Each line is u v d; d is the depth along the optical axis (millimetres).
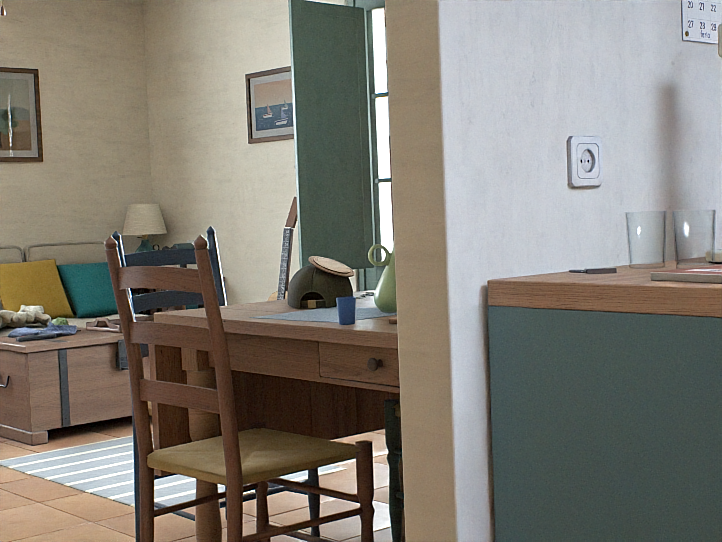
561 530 1705
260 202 6745
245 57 6762
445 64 1735
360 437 5134
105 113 7397
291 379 3369
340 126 5874
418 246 1790
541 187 1885
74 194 7263
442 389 1772
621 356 1605
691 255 2172
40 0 7095
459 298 1763
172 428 3105
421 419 1811
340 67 5869
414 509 1836
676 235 2139
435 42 1734
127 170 7508
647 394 1577
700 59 2182
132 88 7523
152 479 2813
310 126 5727
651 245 2088
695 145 2176
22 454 5053
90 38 7320
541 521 1733
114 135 7442
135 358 2780
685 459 1538
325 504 4005
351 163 5932
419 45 1760
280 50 6511
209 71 7044
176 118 7351
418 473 1824
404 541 3521
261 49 6642
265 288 6764
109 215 7427
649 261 2085
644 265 1982
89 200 7332
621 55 2021
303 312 2894
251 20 6695
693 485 1532
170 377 3099
